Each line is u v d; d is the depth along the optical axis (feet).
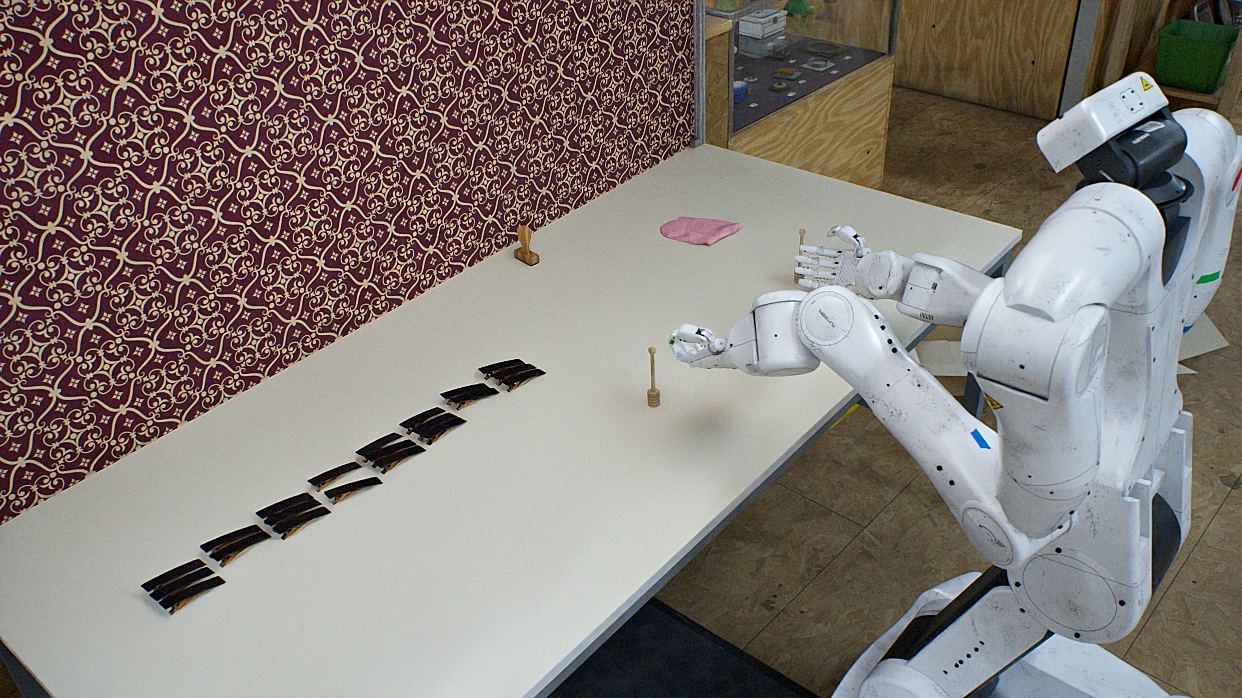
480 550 4.650
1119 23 13.303
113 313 5.023
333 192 5.772
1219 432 8.715
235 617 4.392
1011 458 3.320
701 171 7.853
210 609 4.436
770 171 7.794
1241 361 9.522
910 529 7.953
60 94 4.504
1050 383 3.011
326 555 4.671
